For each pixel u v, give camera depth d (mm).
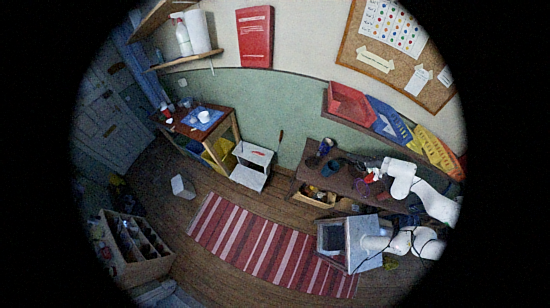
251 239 1027
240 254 925
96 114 661
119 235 465
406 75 236
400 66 229
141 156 1607
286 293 681
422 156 254
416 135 333
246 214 1187
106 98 730
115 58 607
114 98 859
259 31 349
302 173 644
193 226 1051
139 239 663
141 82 1120
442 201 118
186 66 670
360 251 455
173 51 565
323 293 640
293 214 1197
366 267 385
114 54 562
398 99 332
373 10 141
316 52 381
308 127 762
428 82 183
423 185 210
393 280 520
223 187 1372
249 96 746
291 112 723
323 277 751
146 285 375
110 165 1032
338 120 352
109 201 834
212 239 993
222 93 806
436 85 163
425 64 152
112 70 651
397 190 264
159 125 947
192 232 1009
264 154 1068
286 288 715
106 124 858
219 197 1288
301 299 629
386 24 153
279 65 501
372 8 137
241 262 875
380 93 370
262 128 970
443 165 213
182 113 850
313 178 625
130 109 1198
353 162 586
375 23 173
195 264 805
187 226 1045
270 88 638
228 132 1246
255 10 272
